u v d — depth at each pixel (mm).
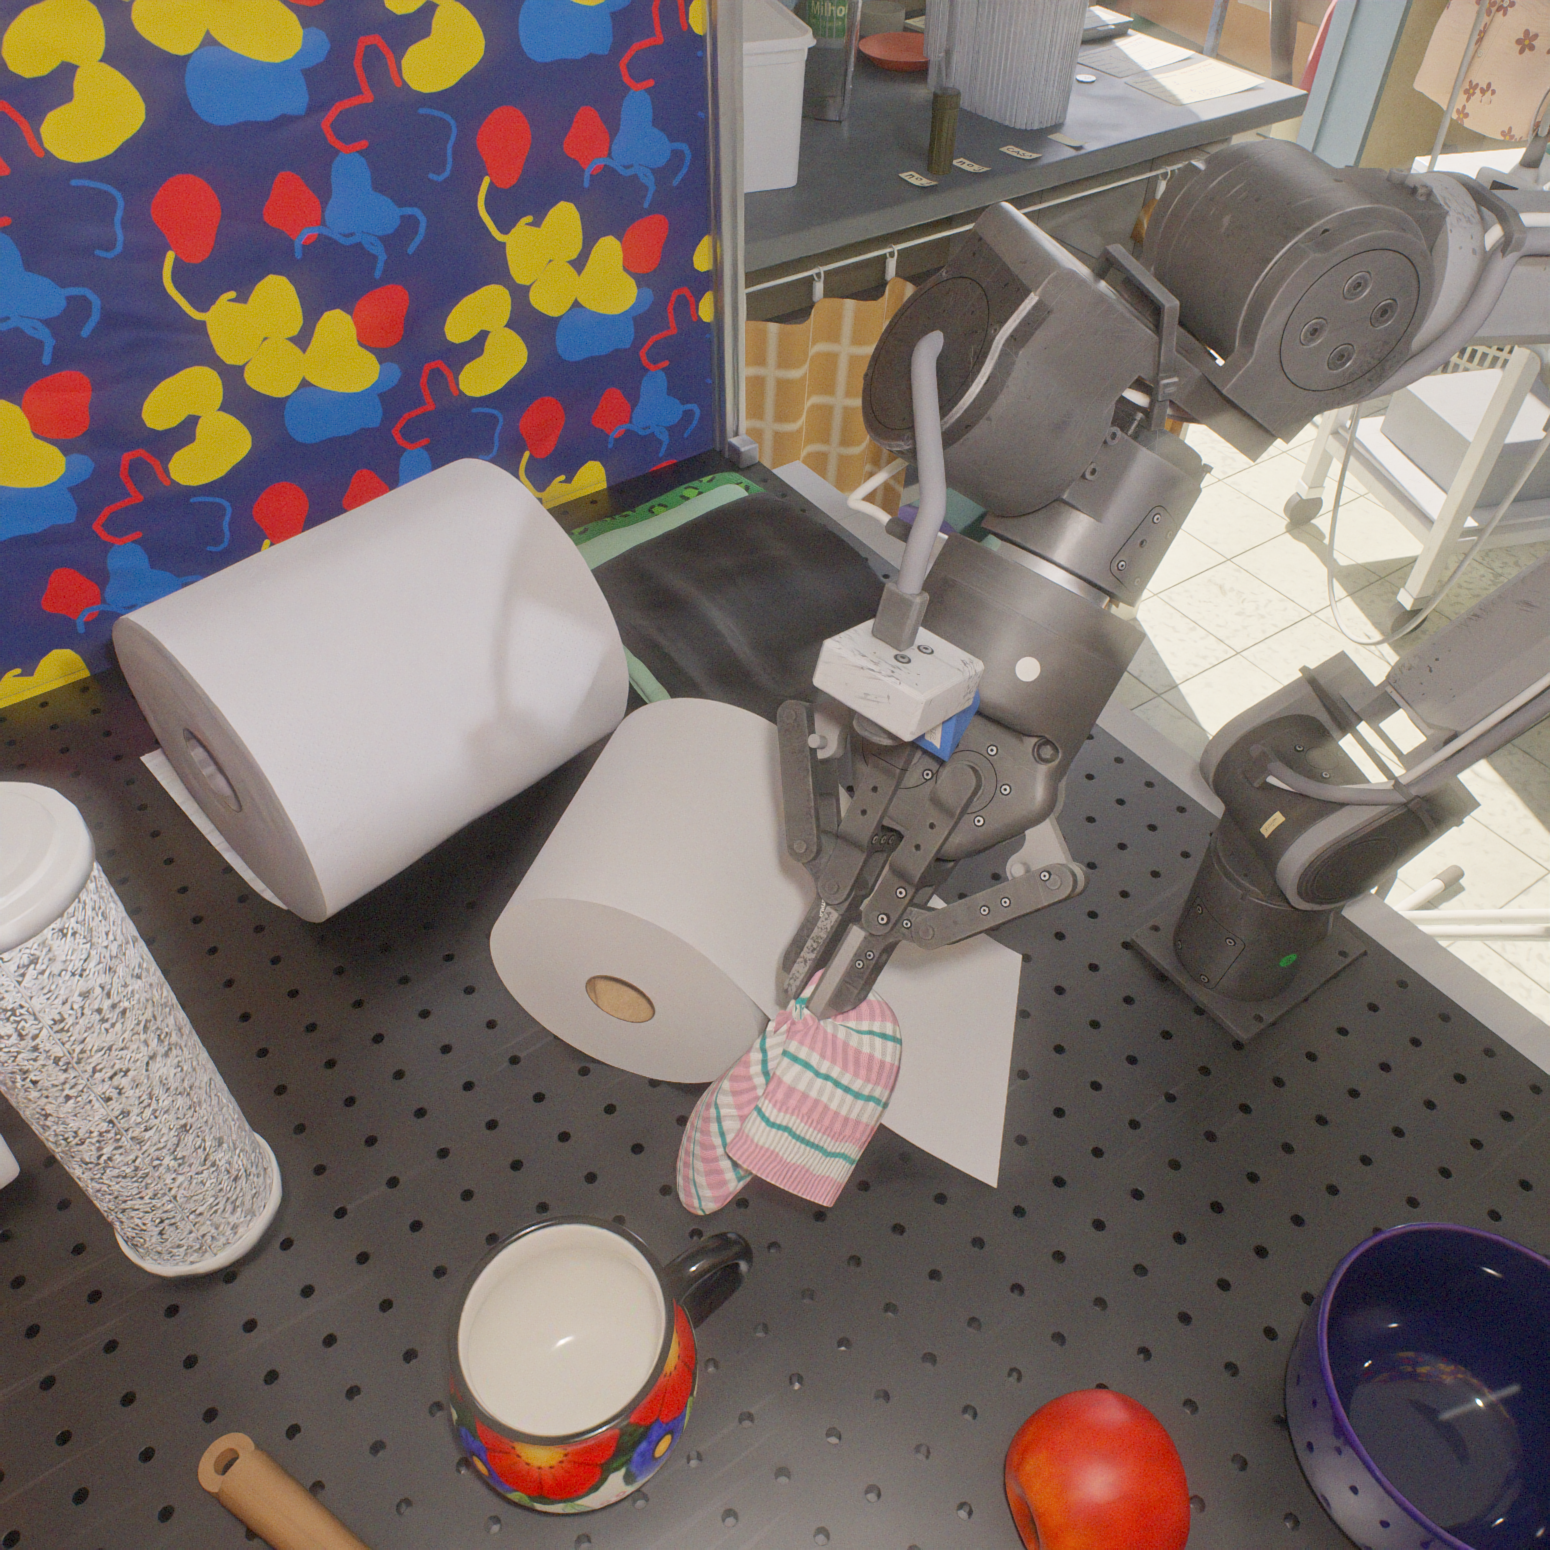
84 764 772
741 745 603
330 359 799
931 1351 532
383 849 625
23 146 638
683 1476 498
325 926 686
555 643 656
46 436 726
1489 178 1092
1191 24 4307
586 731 703
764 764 602
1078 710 408
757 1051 465
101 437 745
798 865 591
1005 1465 506
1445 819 546
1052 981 666
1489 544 2099
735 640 828
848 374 1435
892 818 439
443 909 695
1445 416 2131
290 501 840
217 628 583
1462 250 367
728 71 826
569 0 755
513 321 859
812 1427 511
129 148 666
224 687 568
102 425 741
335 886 614
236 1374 523
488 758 648
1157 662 2165
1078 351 356
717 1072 596
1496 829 1900
